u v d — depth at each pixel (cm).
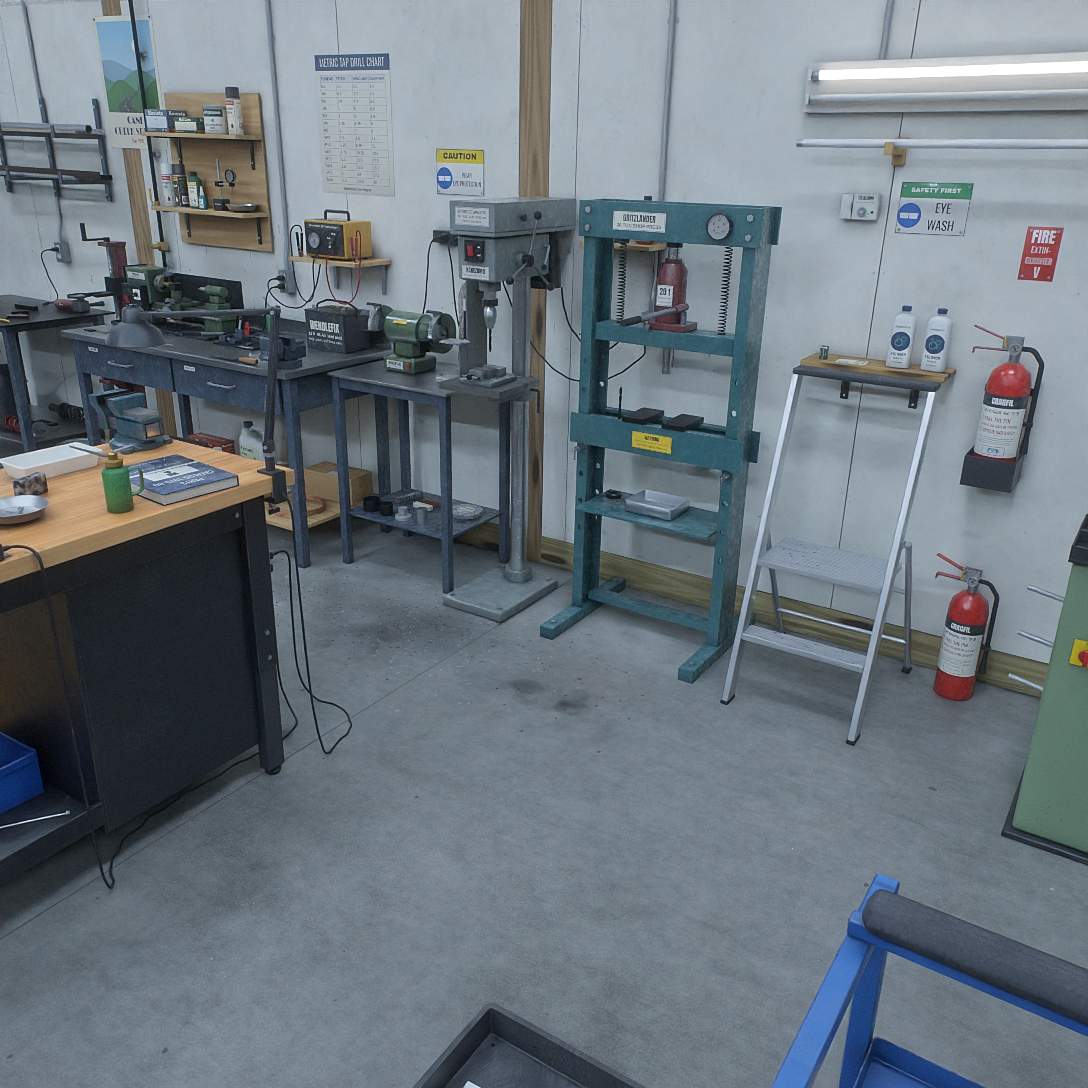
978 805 297.3
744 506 367.9
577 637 392.6
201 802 290.6
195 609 266.3
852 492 370.0
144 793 265.8
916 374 328.7
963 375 337.1
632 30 362.9
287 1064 209.6
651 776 306.6
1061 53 293.8
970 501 348.2
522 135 399.6
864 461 364.1
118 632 247.6
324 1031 217.3
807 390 367.5
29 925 245.2
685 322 347.4
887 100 318.4
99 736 249.8
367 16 422.3
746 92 347.7
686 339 346.9
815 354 357.3
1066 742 268.4
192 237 518.1
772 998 228.1
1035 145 296.2
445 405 396.4
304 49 445.3
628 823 285.1
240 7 457.7
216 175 495.2
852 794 300.6
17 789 256.5
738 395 341.0
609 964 236.2
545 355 425.0
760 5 337.0
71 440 530.0
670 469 408.7
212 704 278.9
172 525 245.4
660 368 397.3
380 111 433.0
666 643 389.4
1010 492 324.7
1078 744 266.9
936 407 344.8
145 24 492.8
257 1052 212.3
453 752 316.5
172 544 252.9
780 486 384.7
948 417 343.7
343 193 458.0
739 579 406.8
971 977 112.8
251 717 292.9
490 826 282.6
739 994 228.9
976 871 270.1
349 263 436.1
